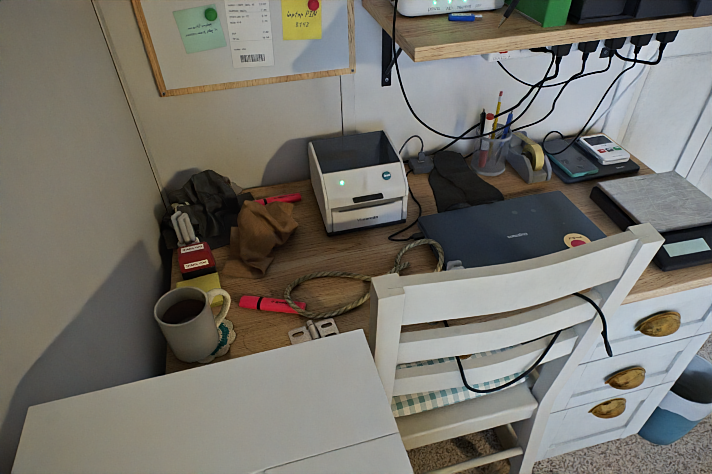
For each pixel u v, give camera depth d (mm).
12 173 449
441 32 725
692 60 1278
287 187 1123
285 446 330
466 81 1107
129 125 905
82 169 626
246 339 794
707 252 889
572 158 1145
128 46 889
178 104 979
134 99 951
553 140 1211
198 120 1010
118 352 636
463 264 878
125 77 921
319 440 333
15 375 395
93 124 702
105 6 840
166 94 948
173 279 904
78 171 612
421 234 963
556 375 920
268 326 814
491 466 1352
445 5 771
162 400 359
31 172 486
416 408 980
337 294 865
